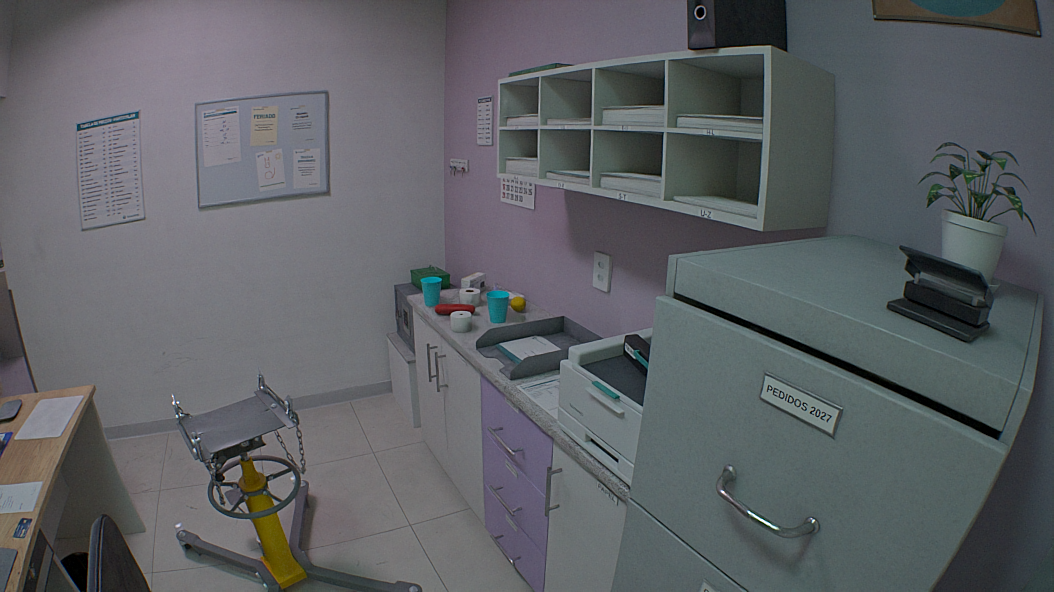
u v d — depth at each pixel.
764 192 0.816
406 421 2.786
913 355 0.349
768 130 0.782
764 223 0.832
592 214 1.720
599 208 1.681
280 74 2.253
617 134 1.259
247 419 1.360
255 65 2.168
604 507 1.114
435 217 2.934
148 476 1.983
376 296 2.886
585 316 1.843
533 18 1.836
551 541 1.379
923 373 0.340
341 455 2.423
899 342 0.362
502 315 1.919
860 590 0.371
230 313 2.467
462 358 1.774
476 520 2.031
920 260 0.399
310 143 2.441
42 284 1.798
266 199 2.415
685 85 0.997
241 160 2.275
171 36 1.868
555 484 1.309
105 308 2.058
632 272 1.581
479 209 2.516
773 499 0.485
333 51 2.354
